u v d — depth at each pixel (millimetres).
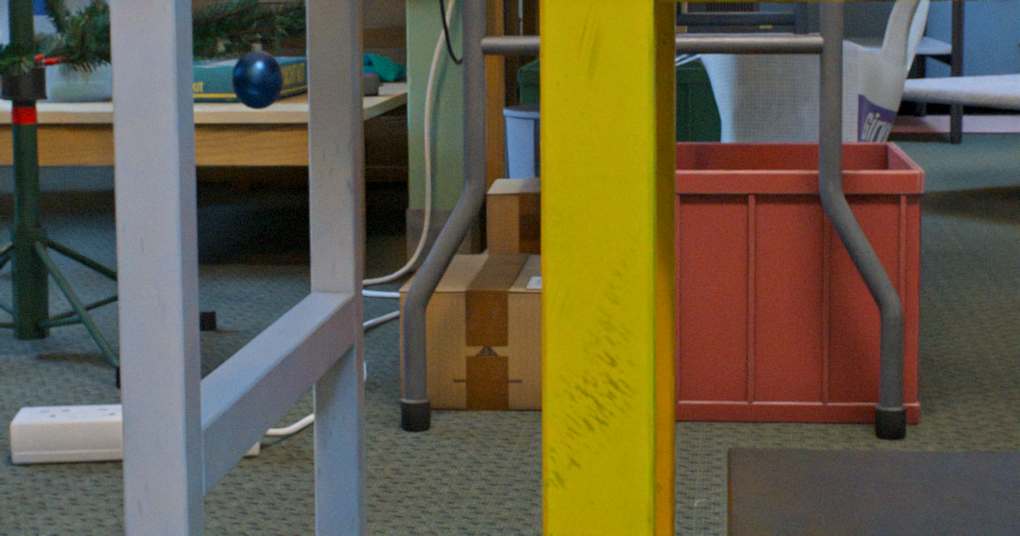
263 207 4082
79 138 3148
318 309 1427
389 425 2132
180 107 1016
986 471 810
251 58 2237
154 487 1032
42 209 4082
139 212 1017
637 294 592
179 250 1018
